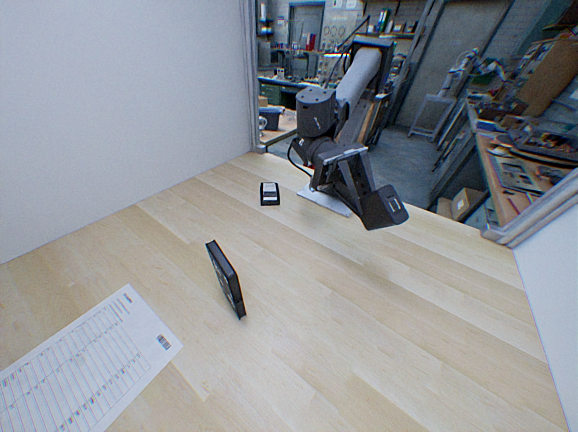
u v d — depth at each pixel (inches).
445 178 79.68
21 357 12.66
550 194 19.04
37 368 12.30
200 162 30.51
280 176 32.07
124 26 17.65
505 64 128.28
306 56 136.22
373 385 12.58
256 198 27.13
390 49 17.00
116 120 19.95
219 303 15.98
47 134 16.57
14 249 17.80
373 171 109.00
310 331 14.78
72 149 18.19
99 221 22.19
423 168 115.44
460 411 11.88
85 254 18.80
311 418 11.31
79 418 10.81
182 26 21.24
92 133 18.87
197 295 16.38
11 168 15.76
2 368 12.22
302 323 15.17
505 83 104.92
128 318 14.75
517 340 15.10
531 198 33.19
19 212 17.11
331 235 22.53
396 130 170.08
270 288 17.21
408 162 120.73
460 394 12.48
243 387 12.16
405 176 106.60
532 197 34.13
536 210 19.58
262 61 204.97
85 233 20.76
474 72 137.63
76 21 15.39
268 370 12.87
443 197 83.81
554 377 13.32
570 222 17.45
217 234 21.68
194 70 24.13
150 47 19.76
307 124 13.07
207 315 15.23
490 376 13.28
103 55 17.33
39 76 15.04
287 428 10.96
